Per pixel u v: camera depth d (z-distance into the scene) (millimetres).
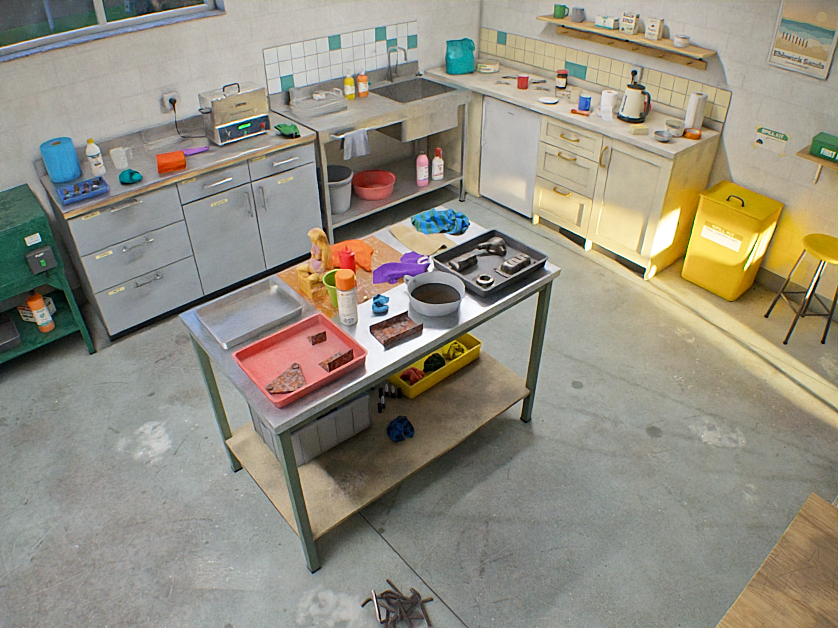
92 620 2096
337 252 2438
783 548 1384
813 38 2969
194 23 3356
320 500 2307
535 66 4558
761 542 2347
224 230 3498
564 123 3858
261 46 3703
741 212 3387
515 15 4490
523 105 4040
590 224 4039
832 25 2862
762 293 3778
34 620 2076
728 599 2156
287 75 3919
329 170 4199
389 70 4340
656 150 3406
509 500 2560
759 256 3622
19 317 3274
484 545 2387
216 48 3519
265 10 3600
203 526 2450
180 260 3398
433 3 4399
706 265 3728
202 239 3428
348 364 1882
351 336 2062
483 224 4490
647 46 3781
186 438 2838
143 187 3027
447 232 2621
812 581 1306
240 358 1946
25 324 3221
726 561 2288
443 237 2588
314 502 2299
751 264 3575
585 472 2672
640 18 3730
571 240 4304
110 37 3088
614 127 3643
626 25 3701
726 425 2876
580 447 2789
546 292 2443
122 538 2390
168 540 2391
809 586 1297
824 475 2604
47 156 2985
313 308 2191
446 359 2940
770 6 3079
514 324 3532
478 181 4767
